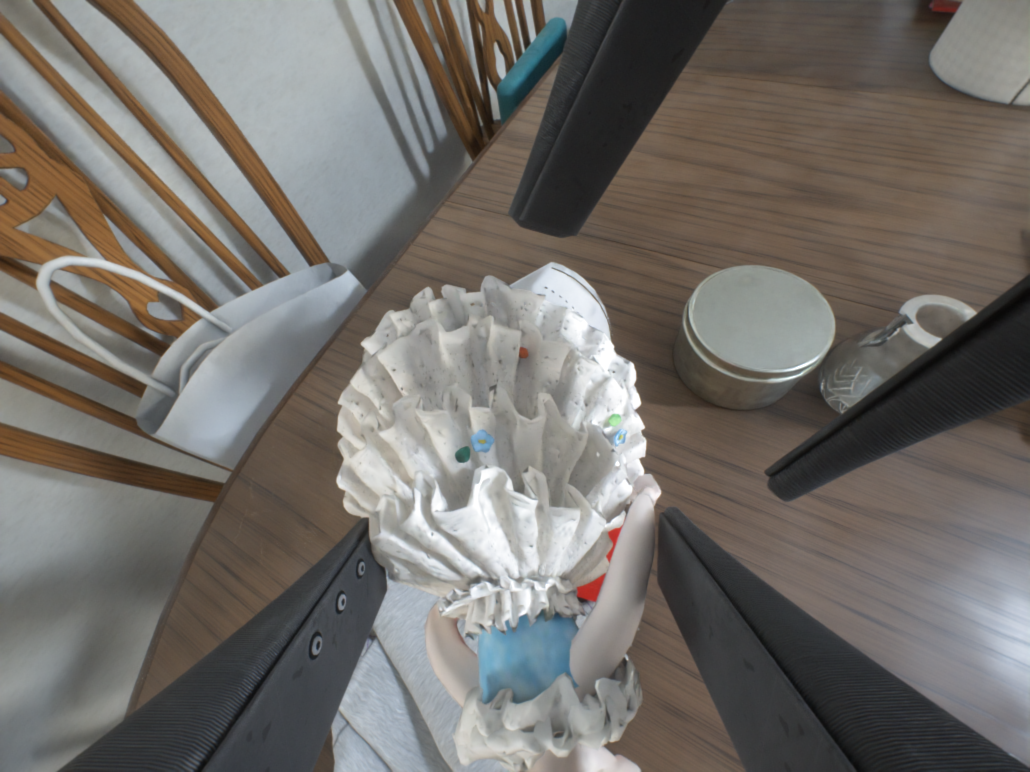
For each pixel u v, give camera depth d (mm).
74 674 731
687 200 411
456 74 807
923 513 254
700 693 231
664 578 89
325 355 390
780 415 297
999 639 220
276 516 322
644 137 468
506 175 474
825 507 265
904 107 426
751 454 288
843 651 50
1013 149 378
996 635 221
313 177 798
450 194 482
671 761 220
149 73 537
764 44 519
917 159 390
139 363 652
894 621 232
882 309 324
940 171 379
